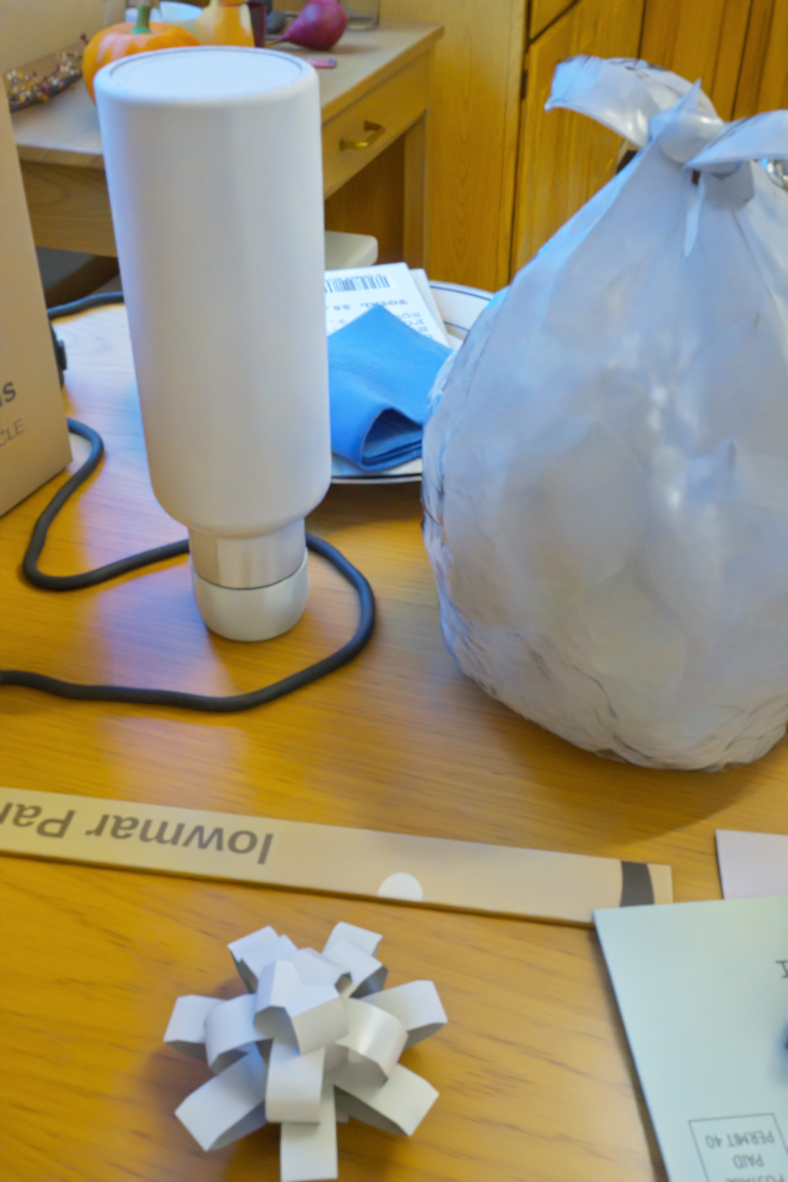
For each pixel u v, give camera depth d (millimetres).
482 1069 341
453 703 468
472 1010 357
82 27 1745
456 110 1957
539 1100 334
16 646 495
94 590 527
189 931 379
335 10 1638
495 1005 358
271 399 417
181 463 432
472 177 2014
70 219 1366
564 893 388
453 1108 331
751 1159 313
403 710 464
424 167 1938
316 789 430
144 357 416
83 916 384
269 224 381
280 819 418
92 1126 326
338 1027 311
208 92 362
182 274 385
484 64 1901
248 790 429
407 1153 321
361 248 1897
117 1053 344
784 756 445
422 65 1812
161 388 417
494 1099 334
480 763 441
